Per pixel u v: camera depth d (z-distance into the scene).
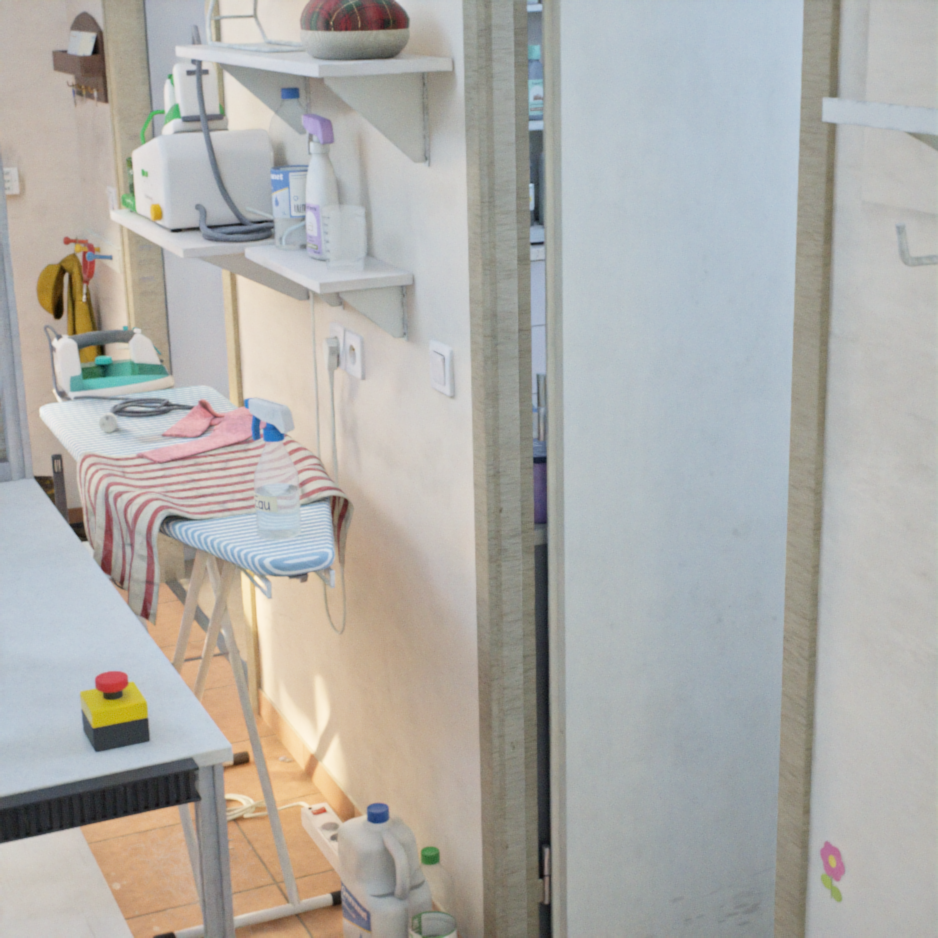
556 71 2.537
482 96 2.510
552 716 2.847
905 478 1.718
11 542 2.803
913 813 1.783
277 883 3.404
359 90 2.666
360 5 2.562
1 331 3.063
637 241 2.645
